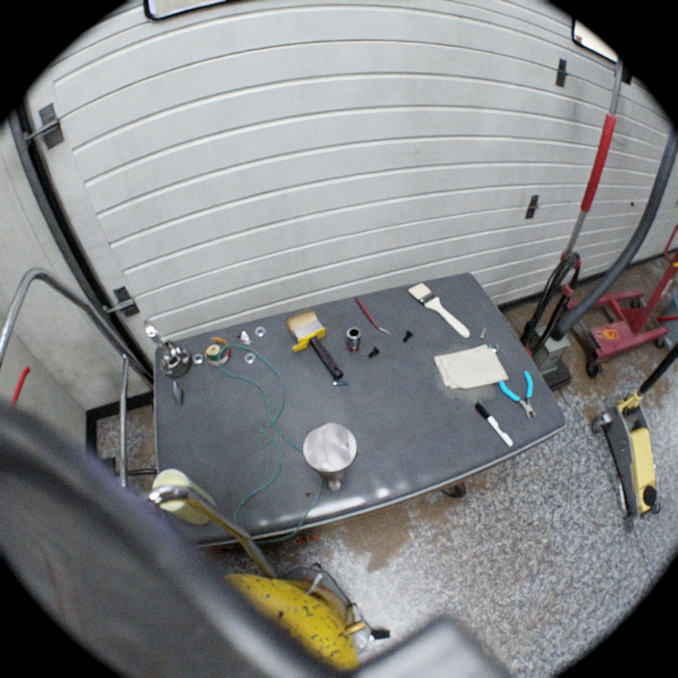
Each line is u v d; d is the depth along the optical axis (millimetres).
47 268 801
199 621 100
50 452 81
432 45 661
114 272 873
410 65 701
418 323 984
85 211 703
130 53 463
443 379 869
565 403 1370
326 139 820
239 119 704
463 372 866
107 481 79
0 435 100
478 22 610
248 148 771
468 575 988
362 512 704
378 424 810
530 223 1303
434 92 779
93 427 1326
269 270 1086
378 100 767
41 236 722
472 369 867
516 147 988
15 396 434
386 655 60
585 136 998
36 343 961
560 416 788
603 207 1370
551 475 1181
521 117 893
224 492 715
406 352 927
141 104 575
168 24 447
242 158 786
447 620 65
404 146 898
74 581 110
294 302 1225
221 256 985
